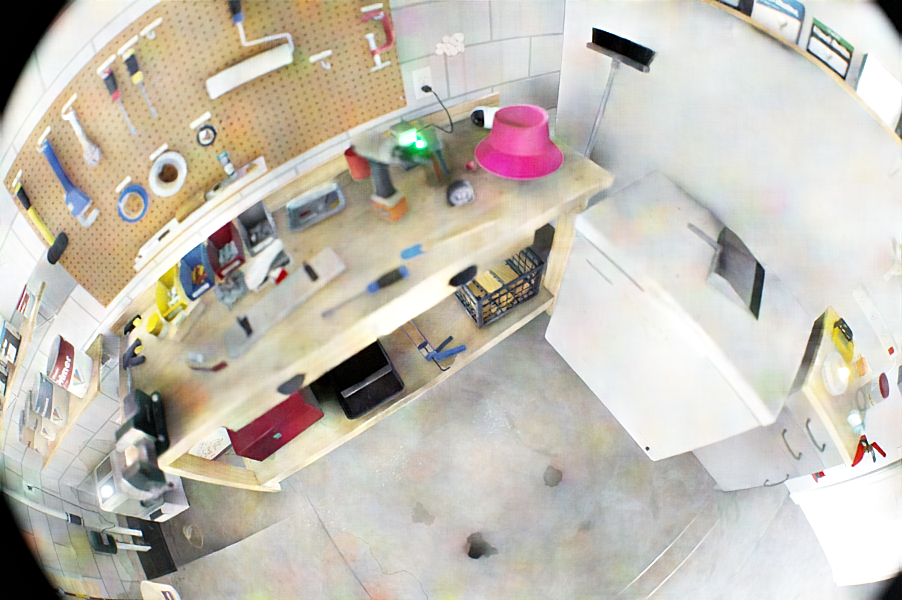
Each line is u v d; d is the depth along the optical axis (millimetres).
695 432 907
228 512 1190
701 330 724
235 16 418
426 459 1385
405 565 1122
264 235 891
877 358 472
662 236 885
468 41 920
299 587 1017
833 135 415
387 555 1146
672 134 994
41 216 267
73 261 450
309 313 746
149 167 544
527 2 876
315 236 879
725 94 699
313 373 804
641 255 850
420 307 899
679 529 1093
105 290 609
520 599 1016
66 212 359
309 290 759
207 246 805
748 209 871
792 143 577
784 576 724
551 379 1553
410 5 712
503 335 1529
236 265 833
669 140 1023
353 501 1280
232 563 1028
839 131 386
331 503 1270
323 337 711
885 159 256
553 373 1568
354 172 969
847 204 474
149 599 588
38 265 317
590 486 1274
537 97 1301
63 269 430
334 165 995
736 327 715
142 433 485
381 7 657
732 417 720
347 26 654
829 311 651
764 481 802
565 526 1188
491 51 1000
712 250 854
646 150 1150
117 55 244
